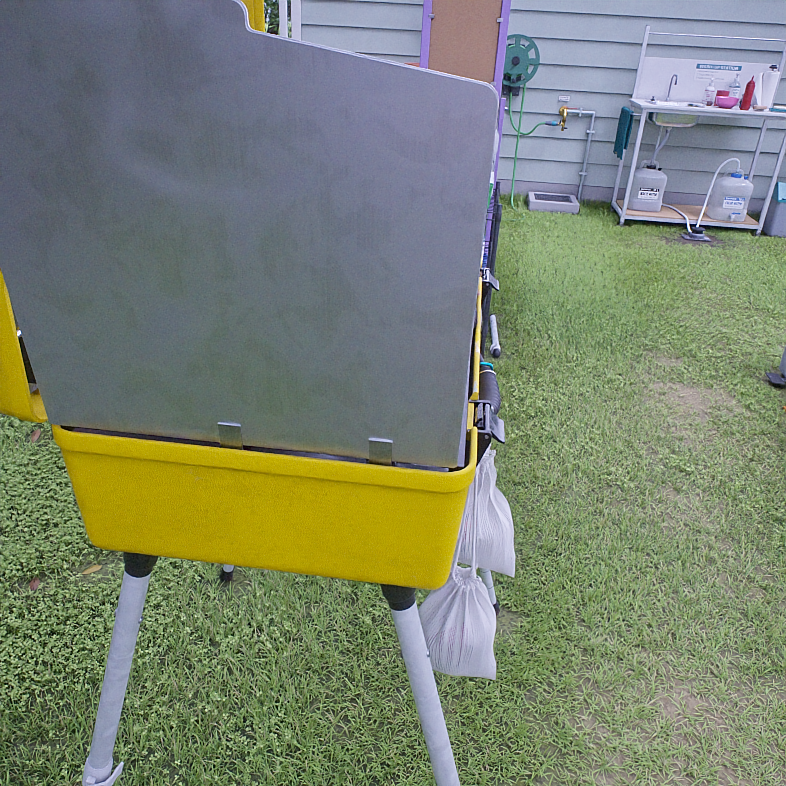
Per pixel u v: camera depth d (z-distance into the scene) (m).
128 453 0.641
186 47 0.445
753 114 4.524
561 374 2.746
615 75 5.041
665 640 1.573
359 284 0.525
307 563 0.692
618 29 4.905
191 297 0.550
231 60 0.446
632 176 4.806
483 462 1.086
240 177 0.489
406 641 0.734
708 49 4.899
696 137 5.159
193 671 1.439
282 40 0.435
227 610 1.551
